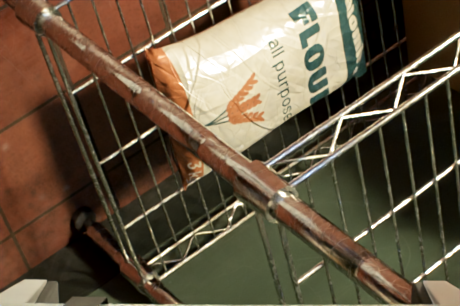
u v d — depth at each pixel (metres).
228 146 0.925
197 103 1.247
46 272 1.490
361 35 1.376
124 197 1.547
